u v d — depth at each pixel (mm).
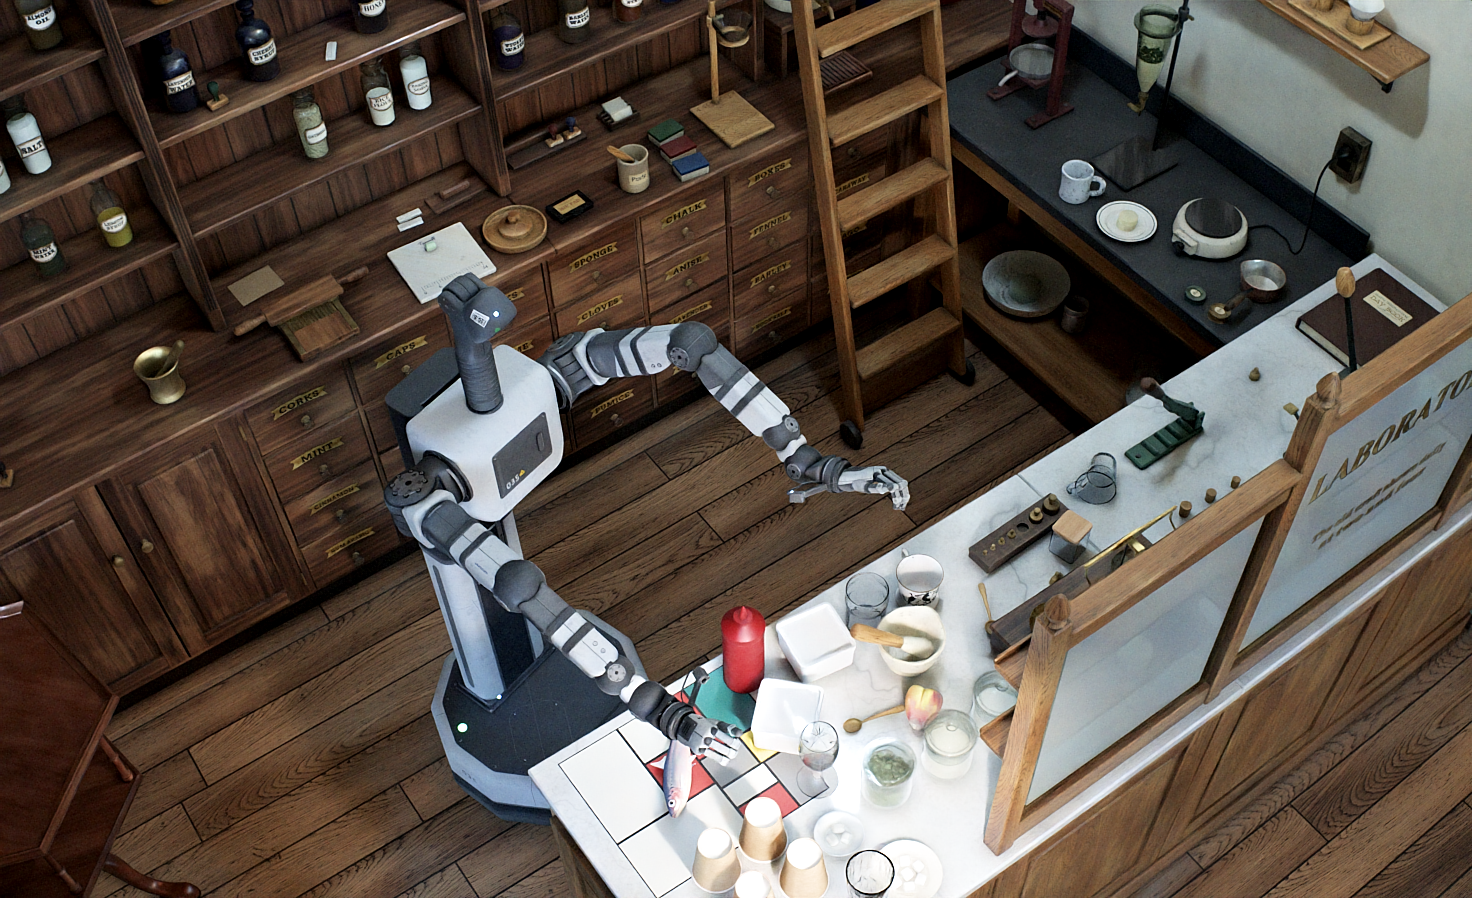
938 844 2771
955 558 3165
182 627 3907
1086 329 4571
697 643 4130
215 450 3600
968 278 4713
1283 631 2955
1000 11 4380
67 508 3421
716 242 4189
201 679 4080
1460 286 3560
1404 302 3549
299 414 3677
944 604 3095
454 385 2905
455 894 3691
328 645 4144
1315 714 3667
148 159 3219
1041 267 4685
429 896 3688
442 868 3734
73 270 3372
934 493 4429
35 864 3294
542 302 3935
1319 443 2335
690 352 2806
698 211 4063
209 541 3772
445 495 2762
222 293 3723
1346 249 3774
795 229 4356
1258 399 3418
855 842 2765
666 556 4309
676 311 4281
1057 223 3990
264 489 3769
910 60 4239
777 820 2684
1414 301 3551
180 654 3969
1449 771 3831
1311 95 3669
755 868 2750
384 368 3750
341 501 3966
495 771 3626
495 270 3739
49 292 3330
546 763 2889
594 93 4133
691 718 2543
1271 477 2375
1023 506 3244
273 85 3334
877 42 4293
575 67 3790
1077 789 2795
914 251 4322
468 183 3910
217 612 3956
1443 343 2388
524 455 2932
